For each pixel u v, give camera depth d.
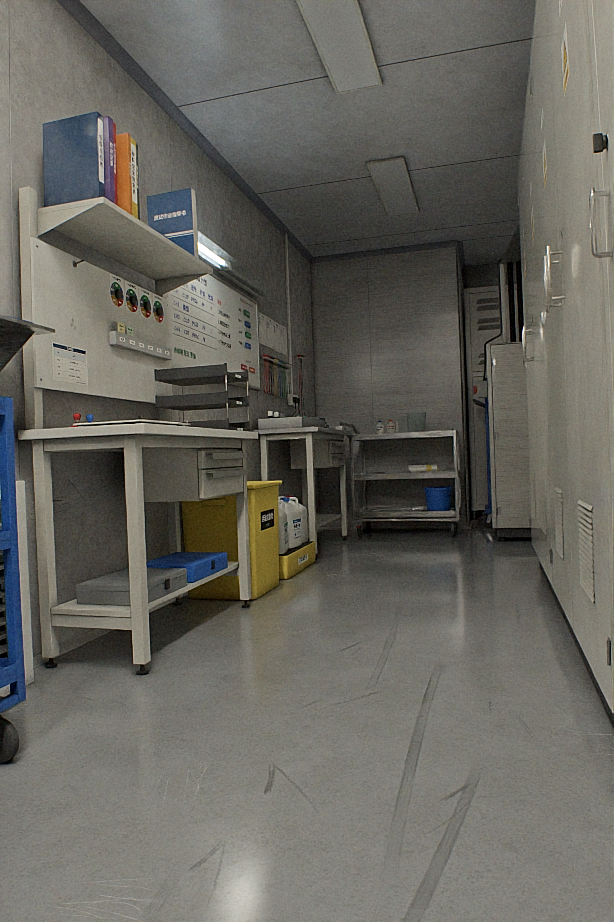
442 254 5.448
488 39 2.717
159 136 3.079
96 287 2.397
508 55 2.835
